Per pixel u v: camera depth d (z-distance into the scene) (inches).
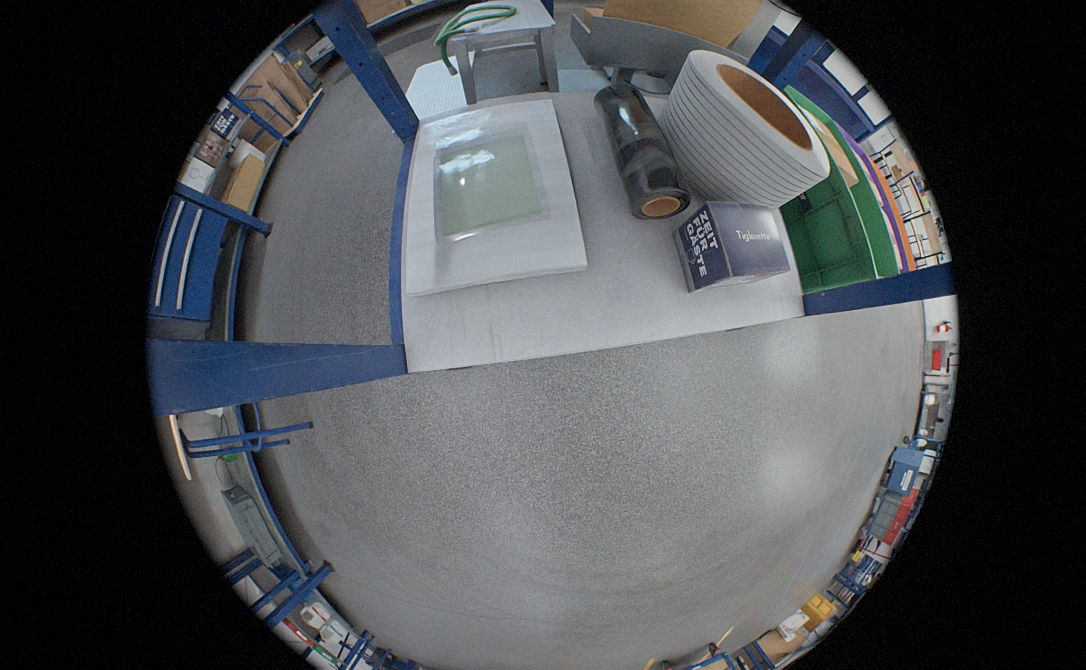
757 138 7.14
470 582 24.24
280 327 25.49
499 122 13.01
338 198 26.20
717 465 24.99
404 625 23.15
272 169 26.97
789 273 13.90
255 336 25.42
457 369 25.10
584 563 24.49
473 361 13.64
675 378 25.38
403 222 13.94
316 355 6.73
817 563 23.04
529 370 25.39
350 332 25.49
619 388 25.34
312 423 24.90
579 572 24.42
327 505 24.47
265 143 21.18
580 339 13.69
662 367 25.42
